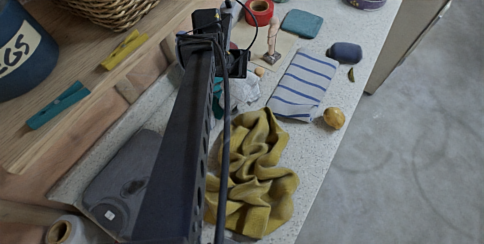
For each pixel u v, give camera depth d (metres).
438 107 1.779
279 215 0.618
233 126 0.748
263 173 0.633
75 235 0.614
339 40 0.944
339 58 0.871
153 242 0.113
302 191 0.664
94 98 0.292
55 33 0.334
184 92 0.251
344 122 0.767
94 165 0.654
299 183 0.640
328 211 1.432
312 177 0.683
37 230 0.623
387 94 1.837
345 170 1.552
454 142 1.641
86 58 0.310
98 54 0.313
